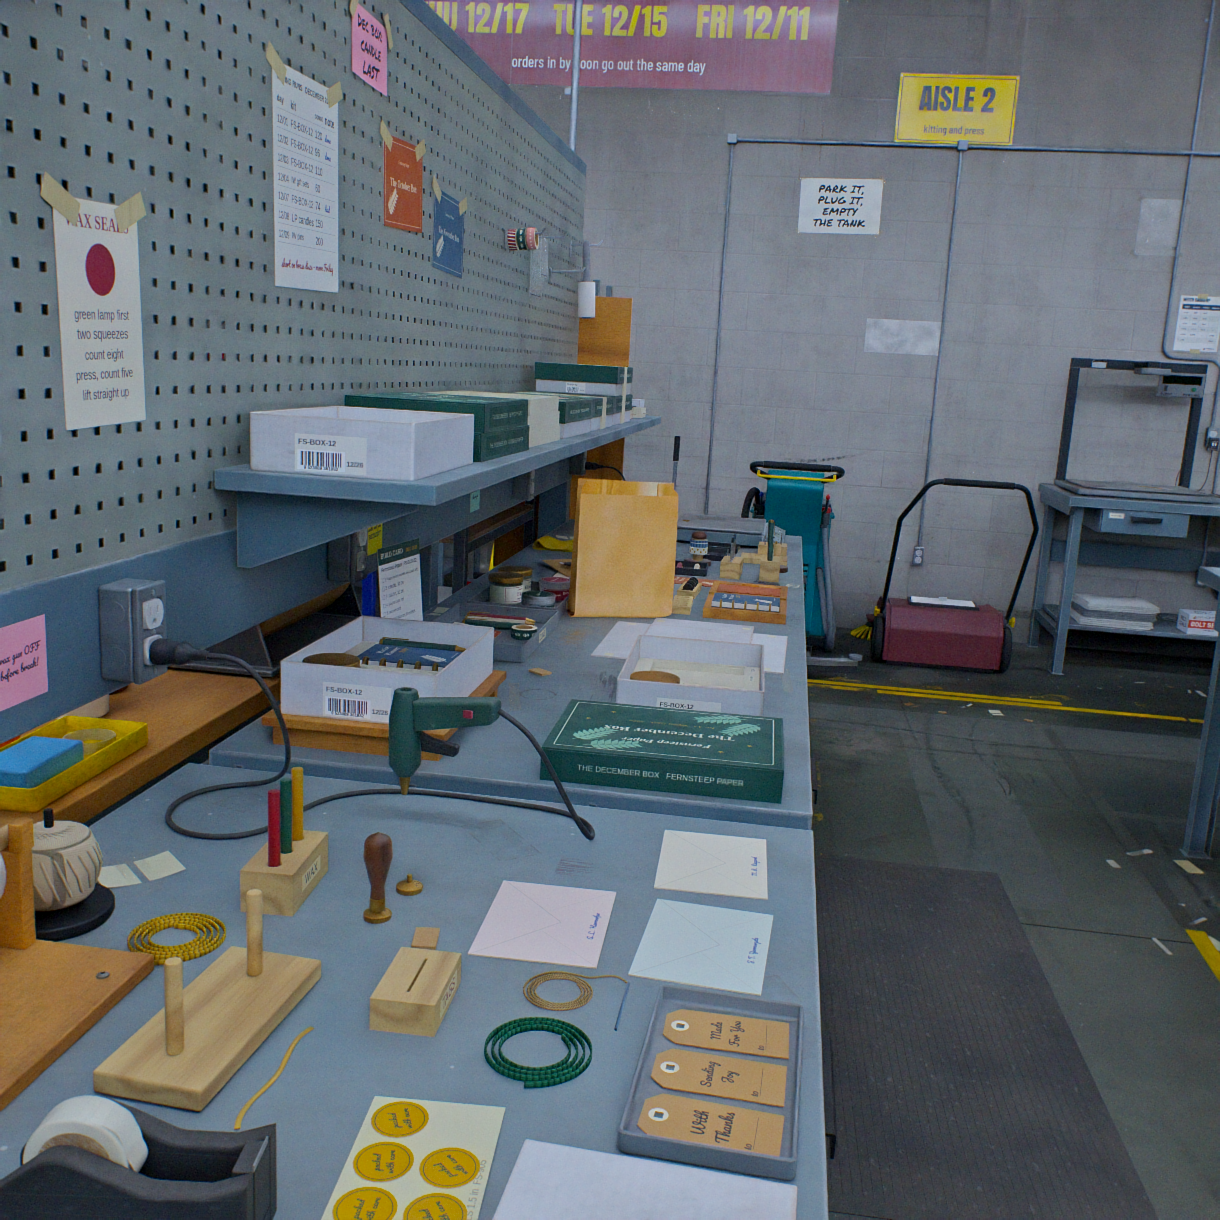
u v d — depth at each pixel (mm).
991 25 5935
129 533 1237
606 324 3675
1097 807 3989
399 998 869
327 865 1132
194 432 1354
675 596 2512
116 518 1211
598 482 2304
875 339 6309
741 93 6173
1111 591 6376
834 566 6574
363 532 1791
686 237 6354
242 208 1424
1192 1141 2227
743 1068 842
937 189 6120
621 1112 792
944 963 2845
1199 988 2806
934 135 6071
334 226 1702
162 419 1283
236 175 1402
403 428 1377
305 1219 679
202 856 1150
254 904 890
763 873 1180
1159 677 5881
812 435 6455
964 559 6461
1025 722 4956
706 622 2332
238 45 1381
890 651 5786
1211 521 6231
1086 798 4073
